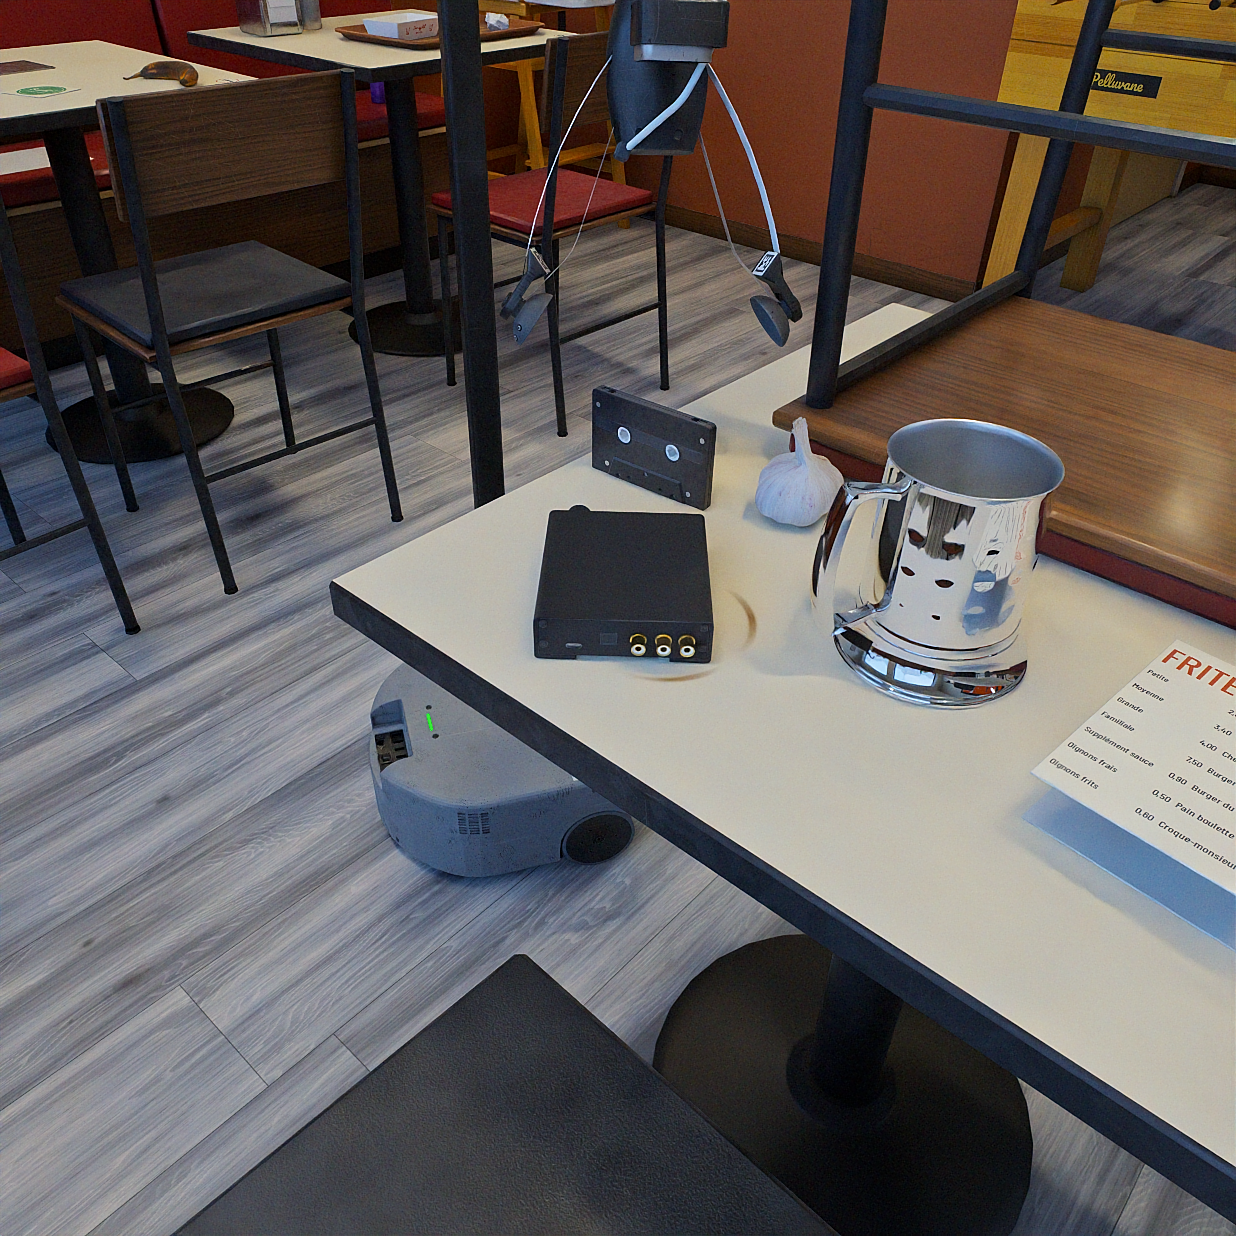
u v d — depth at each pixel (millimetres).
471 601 632
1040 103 2568
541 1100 661
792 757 528
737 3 3283
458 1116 652
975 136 2975
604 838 1386
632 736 538
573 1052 688
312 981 1260
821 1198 1041
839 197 677
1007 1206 1047
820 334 735
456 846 1328
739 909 1358
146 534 2063
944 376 821
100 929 1314
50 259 2541
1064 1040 404
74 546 2023
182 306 1774
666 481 729
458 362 2782
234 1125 1117
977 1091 1137
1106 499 667
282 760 1562
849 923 449
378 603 628
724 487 751
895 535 536
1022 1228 1048
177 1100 1138
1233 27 2247
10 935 1304
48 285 2562
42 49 2240
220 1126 1116
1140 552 625
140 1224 1035
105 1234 1027
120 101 1407
